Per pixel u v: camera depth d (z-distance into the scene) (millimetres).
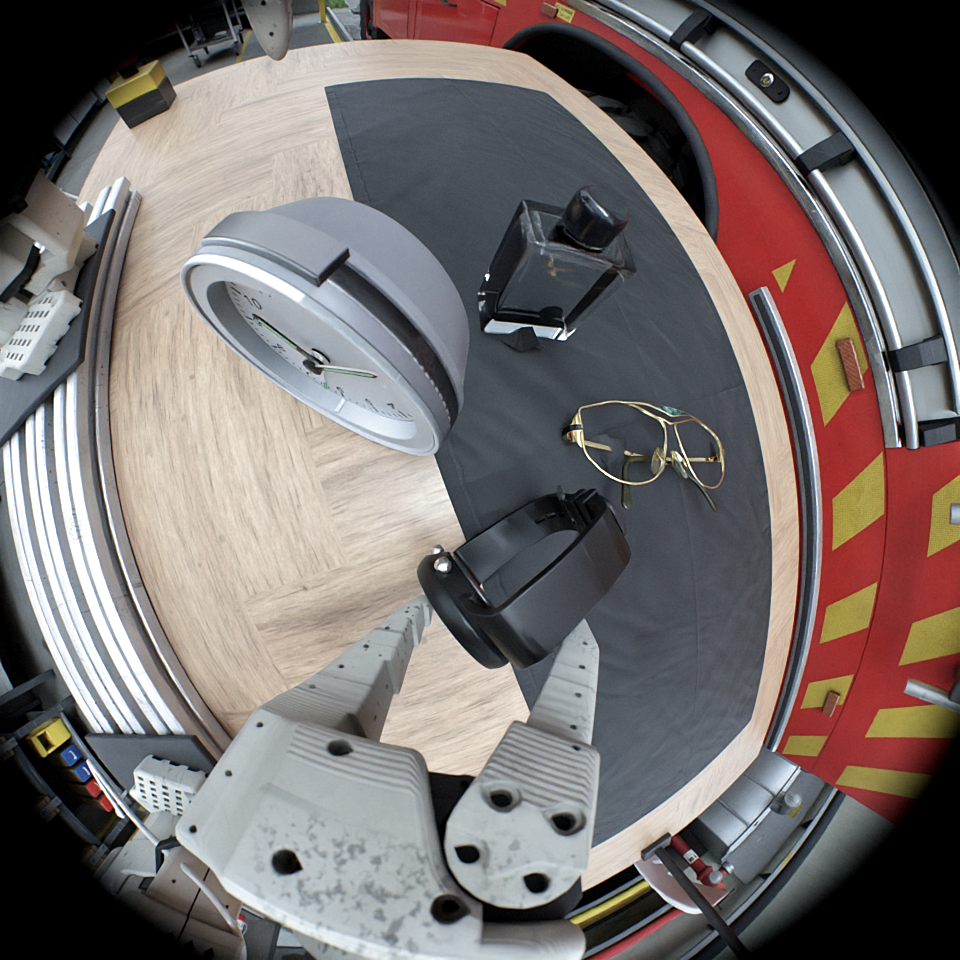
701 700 189
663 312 177
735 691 206
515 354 147
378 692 61
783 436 223
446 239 142
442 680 139
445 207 142
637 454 163
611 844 176
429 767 135
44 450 57
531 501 138
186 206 98
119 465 98
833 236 135
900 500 157
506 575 146
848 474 256
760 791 999
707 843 943
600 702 160
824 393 271
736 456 192
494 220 149
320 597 127
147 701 73
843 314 184
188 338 110
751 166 178
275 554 123
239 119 97
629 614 164
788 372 321
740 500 193
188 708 92
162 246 97
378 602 133
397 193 135
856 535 248
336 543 130
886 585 178
